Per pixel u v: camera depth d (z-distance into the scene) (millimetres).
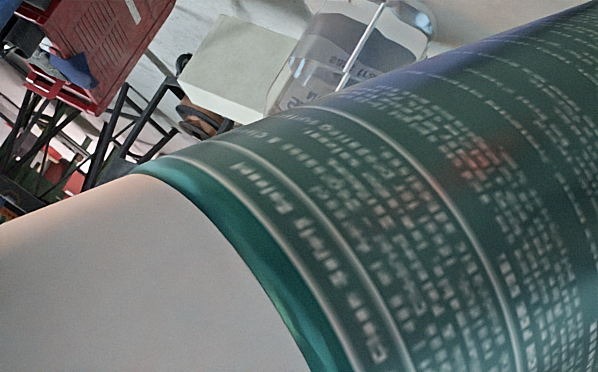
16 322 70
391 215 85
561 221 94
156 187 88
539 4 513
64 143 6312
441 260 85
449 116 99
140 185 89
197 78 2841
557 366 93
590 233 96
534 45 117
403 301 81
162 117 4766
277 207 83
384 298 80
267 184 86
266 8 2709
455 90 104
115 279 75
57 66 2268
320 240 81
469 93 103
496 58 113
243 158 91
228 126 3145
